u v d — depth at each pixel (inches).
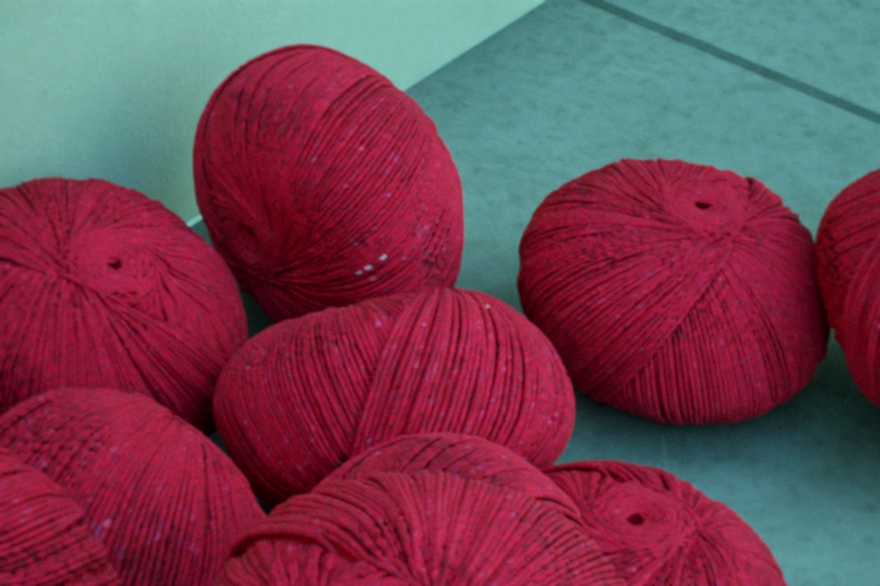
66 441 24.38
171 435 24.85
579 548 19.96
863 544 29.46
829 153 36.44
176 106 32.62
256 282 31.19
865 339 28.87
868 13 39.92
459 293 27.35
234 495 24.73
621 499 25.77
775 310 29.82
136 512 23.93
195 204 33.92
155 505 24.04
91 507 23.90
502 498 20.07
